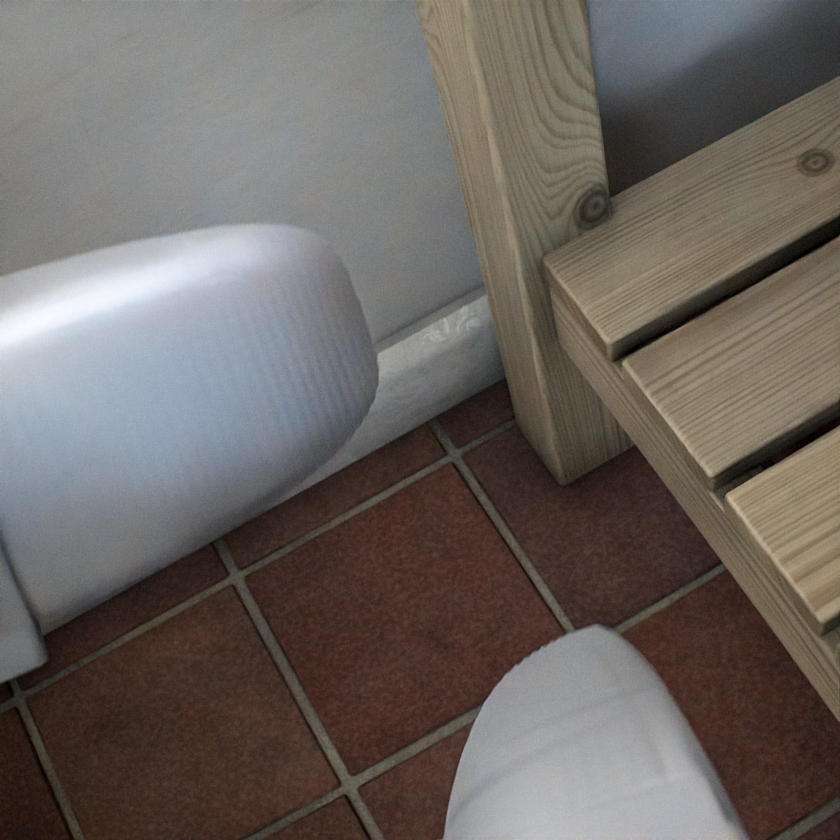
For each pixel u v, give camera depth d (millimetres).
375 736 849
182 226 744
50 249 711
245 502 107
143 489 102
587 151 678
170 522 104
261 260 106
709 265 702
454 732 842
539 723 83
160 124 687
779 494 634
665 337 686
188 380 102
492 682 853
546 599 877
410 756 842
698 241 710
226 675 885
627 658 87
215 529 107
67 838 848
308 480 936
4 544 99
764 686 821
